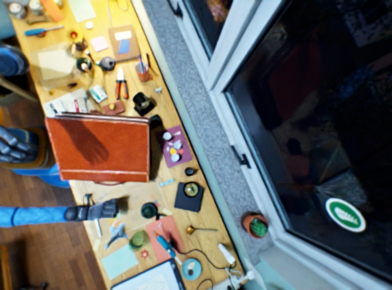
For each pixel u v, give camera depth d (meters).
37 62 0.890
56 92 0.882
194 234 0.869
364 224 0.294
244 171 0.611
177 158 0.839
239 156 0.616
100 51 0.936
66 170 0.733
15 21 0.905
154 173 0.884
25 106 1.567
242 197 0.613
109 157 0.724
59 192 1.507
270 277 0.560
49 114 0.864
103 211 0.708
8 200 1.456
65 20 0.937
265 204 0.584
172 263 0.828
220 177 0.613
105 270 0.804
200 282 0.843
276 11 0.291
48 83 0.883
